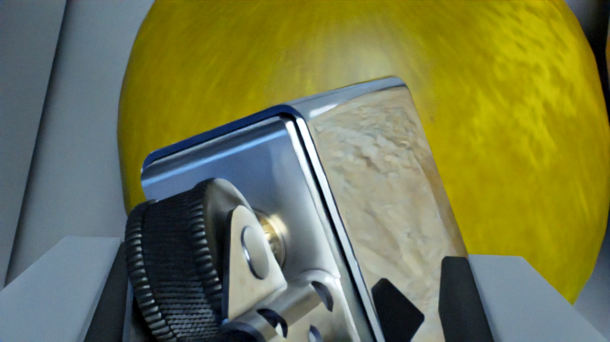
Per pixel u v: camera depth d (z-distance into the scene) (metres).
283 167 0.105
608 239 0.236
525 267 0.115
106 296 0.105
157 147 0.186
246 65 0.176
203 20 0.181
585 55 0.194
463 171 0.176
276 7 0.177
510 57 0.179
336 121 0.113
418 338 0.114
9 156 0.248
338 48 0.173
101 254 0.113
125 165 0.196
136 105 0.189
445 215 0.134
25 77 0.244
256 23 0.177
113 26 0.259
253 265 0.096
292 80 0.174
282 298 0.096
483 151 0.177
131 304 0.094
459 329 0.104
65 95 0.266
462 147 0.176
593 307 0.240
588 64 0.194
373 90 0.126
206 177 0.106
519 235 0.183
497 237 0.182
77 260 0.111
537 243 0.185
